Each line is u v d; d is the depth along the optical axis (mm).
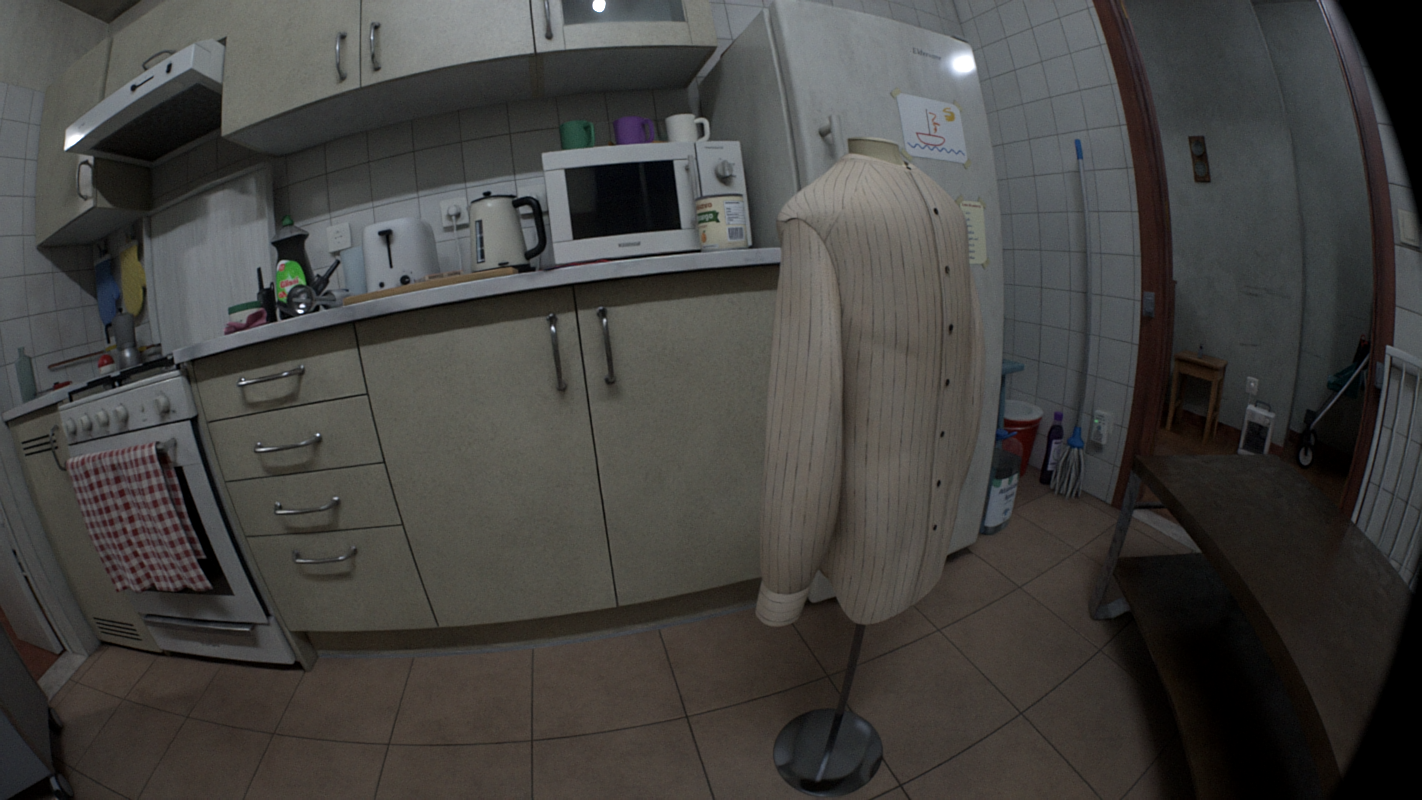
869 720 741
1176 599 485
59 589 789
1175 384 1316
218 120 1020
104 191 863
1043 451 1459
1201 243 1104
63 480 764
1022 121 1218
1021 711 604
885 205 385
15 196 637
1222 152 764
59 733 474
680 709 884
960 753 584
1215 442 1091
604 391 920
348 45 874
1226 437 1070
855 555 489
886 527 464
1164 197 751
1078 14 730
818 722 769
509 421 912
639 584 1037
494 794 697
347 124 1113
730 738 786
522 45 940
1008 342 1609
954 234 412
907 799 538
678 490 990
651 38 968
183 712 759
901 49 760
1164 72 933
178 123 909
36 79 555
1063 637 723
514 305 862
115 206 929
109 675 784
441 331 856
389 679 1010
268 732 778
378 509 923
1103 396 1131
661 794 681
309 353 830
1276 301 644
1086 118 917
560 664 1061
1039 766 466
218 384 813
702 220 928
